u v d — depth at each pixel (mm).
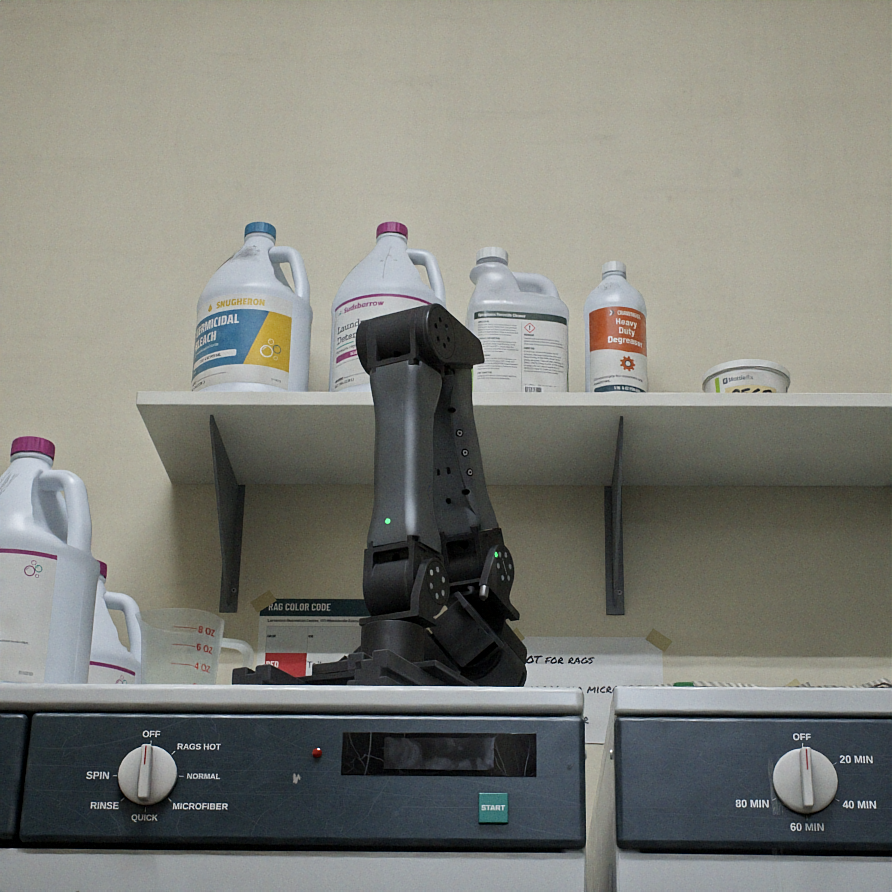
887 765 1512
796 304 2616
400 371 1879
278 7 2843
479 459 1967
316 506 2514
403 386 1873
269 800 1514
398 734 1532
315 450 2418
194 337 2621
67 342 2624
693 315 2613
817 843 1489
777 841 1490
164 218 2700
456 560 1944
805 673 2403
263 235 2513
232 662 2430
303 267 2489
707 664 2411
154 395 2300
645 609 2443
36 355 2617
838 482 2490
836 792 1504
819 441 2366
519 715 1547
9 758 1534
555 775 1515
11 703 1555
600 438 2368
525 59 2792
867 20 2803
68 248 2684
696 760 1518
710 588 2452
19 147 2755
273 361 2385
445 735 1530
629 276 2641
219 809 1512
